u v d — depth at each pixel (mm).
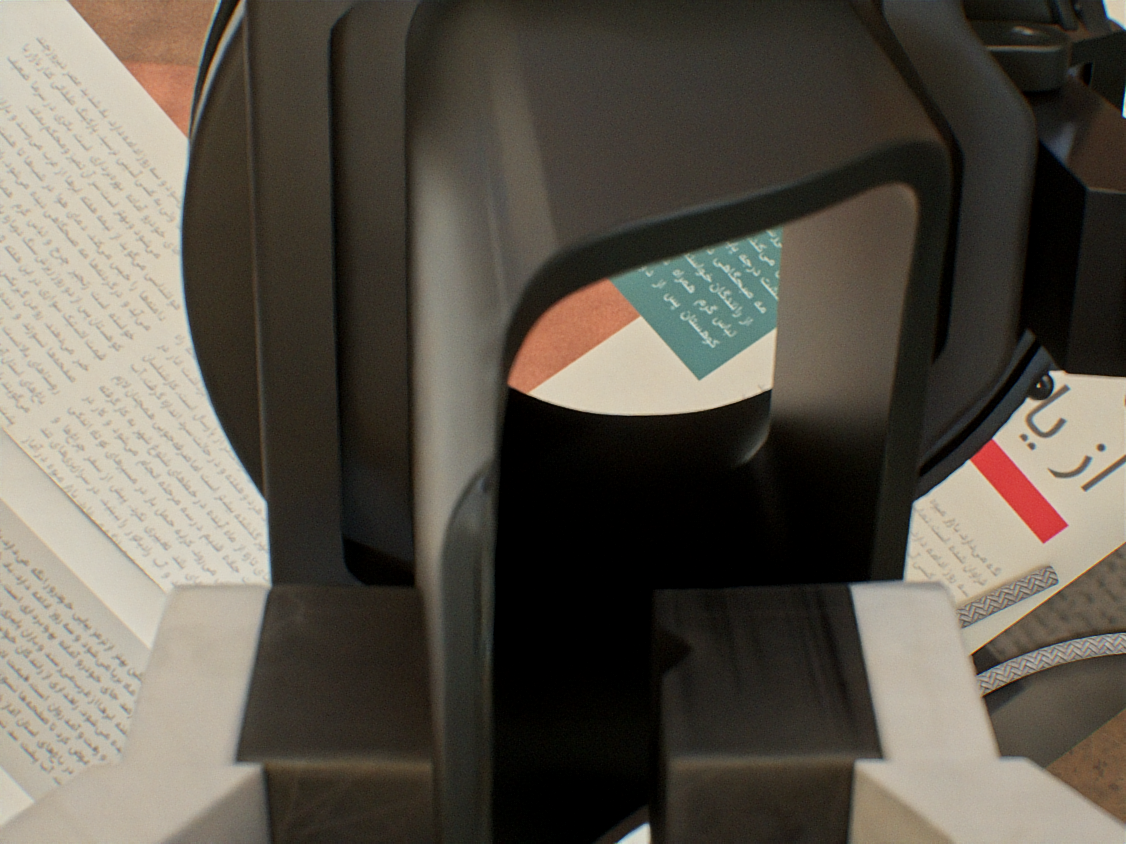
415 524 124
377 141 128
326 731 98
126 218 416
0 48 418
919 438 116
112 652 406
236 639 104
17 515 408
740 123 100
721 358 417
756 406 157
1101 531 417
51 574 407
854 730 98
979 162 129
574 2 116
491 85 105
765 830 98
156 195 416
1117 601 416
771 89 104
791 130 99
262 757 96
